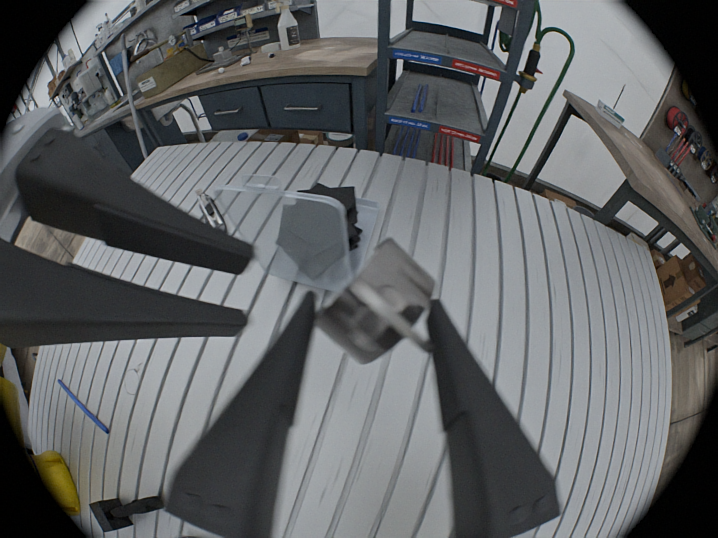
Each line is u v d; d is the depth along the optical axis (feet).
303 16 2.436
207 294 1.275
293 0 1.892
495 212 1.521
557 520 0.522
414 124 2.173
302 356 0.272
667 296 2.327
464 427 0.189
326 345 1.136
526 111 3.637
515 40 1.085
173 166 1.985
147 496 0.632
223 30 2.635
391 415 0.969
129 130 3.269
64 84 2.519
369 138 3.925
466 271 1.306
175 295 0.169
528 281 1.262
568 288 1.239
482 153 2.193
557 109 3.220
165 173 1.941
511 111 2.032
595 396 0.866
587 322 1.098
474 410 0.192
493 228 1.452
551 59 2.415
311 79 1.944
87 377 0.945
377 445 0.903
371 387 1.035
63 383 0.867
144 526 0.493
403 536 0.653
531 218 1.499
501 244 1.398
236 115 2.515
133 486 0.640
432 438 0.903
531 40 2.312
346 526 0.696
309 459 0.874
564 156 4.008
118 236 0.170
